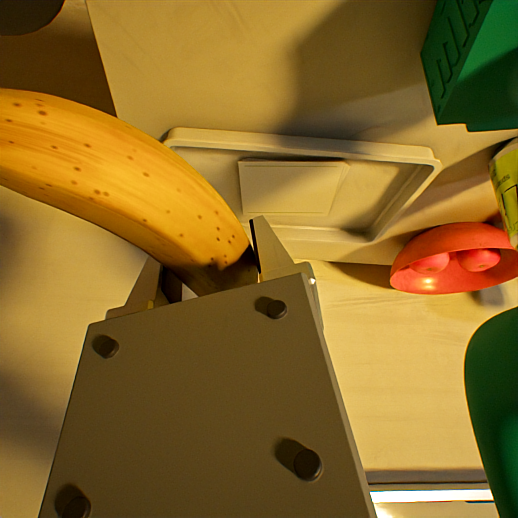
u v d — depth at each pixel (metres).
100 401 0.101
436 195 0.482
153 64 0.305
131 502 0.081
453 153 0.405
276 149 0.366
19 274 0.616
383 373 0.655
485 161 0.417
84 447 0.093
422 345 0.689
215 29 0.277
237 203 0.502
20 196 0.670
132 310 0.141
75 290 0.622
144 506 0.080
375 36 0.280
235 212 0.524
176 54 0.297
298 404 0.088
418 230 0.574
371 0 0.256
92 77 0.805
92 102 0.779
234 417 0.090
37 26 0.568
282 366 0.096
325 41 0.285
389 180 0.448
